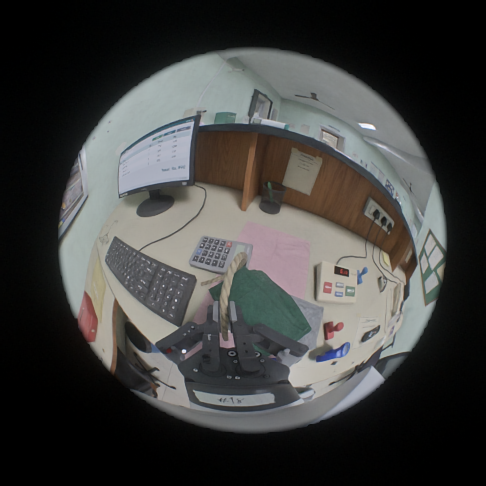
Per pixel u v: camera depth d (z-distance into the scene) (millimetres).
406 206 2084
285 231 472
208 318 123
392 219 368
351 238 516
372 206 395
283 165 488
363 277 374
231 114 1008
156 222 419
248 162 382
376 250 500
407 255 353
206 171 602
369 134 1169
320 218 567
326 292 302
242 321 119
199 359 62
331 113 1949
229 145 484
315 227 516
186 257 350
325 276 328
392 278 373
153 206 451
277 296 270
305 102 2013
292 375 158
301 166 465
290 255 404
